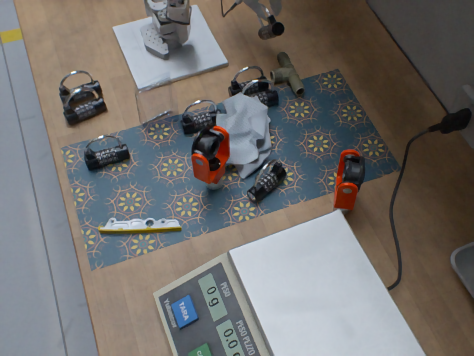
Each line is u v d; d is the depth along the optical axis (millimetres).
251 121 1022
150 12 1178
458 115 946
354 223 976
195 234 968
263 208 993
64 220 2035
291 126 1091
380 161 1044
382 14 1232
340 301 808
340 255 846
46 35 1232
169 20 1115
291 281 825
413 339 778
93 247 957
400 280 900
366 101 1123
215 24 1247
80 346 1792
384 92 1135
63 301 1872
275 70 1134
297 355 768
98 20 1257
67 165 1049
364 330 785
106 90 1147
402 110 1109
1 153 2197
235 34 1230
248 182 1023
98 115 1113
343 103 1120
